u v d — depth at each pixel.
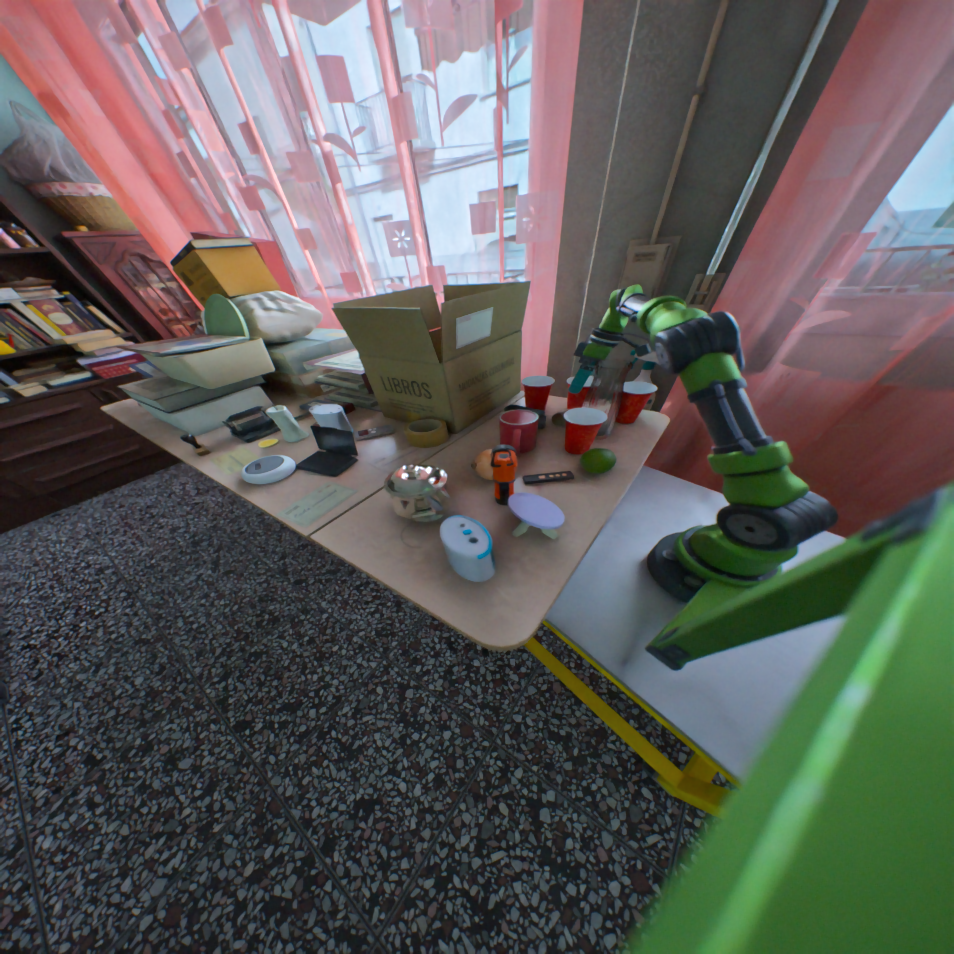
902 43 0.388
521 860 0.633
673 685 0.417
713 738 0.370
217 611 1.159
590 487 0.571
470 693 0.878
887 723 0.074
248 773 0.778
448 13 0.557
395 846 0.662
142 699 0.936
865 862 0.058
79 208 1.497
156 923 0.608
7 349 1.494
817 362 0.762
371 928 0.583
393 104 0.642
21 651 1.095
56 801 0.765
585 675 0.890
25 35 1.045
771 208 0.510
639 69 0.571
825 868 0.058
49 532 1.623
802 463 0.828
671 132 0.604
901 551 0.125
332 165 0.804
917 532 0.125
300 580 1.242
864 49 0.391
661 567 0.519
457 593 0.417
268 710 0.885
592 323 0.936
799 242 0.547
